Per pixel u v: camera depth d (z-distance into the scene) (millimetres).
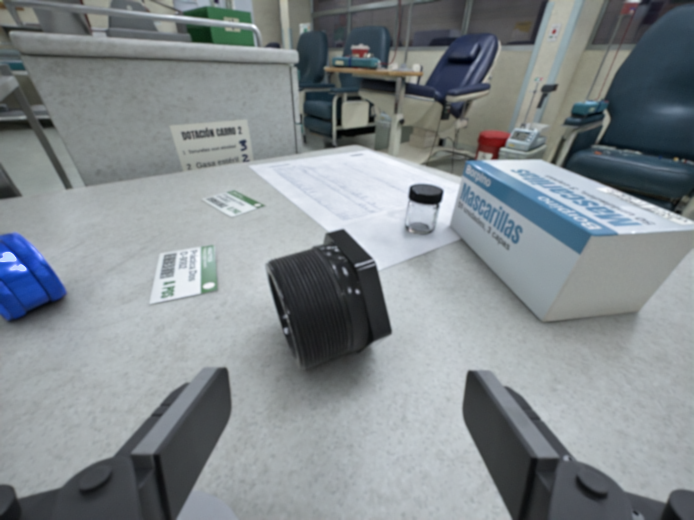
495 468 83
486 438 88
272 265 174
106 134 482
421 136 3007
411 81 3172
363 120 3557
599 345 227
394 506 140
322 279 167
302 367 175
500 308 259
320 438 164
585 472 60
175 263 296
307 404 180
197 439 82
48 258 298
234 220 382
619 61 2533
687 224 214
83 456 153
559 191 263
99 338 216
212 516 95
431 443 164
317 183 507
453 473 152
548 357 216
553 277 230
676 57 1820
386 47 3353
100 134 477
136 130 505
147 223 367
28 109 907
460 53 2870
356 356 211
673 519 55
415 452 160
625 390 196
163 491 68
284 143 696
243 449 158
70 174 2682
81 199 420
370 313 170
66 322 228
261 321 236
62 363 198
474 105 3589
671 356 221
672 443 168
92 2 4347
